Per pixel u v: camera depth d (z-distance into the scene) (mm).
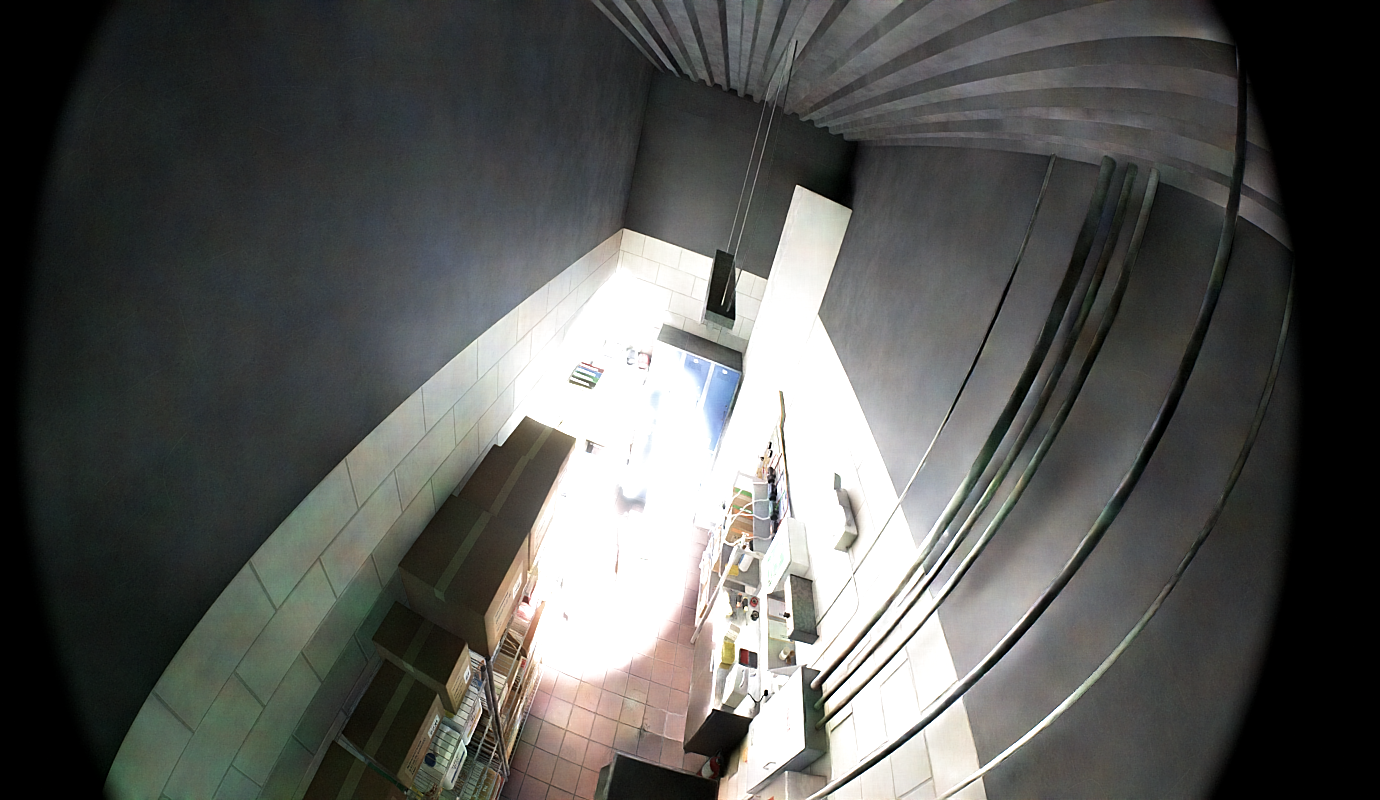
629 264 4077
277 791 678
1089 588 588
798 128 3231
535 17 1302
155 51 195
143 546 349
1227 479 255
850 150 3208
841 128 2785
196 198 392
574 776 2457
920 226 1868
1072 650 580
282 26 436
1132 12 201
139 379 337
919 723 109
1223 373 289
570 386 3301
